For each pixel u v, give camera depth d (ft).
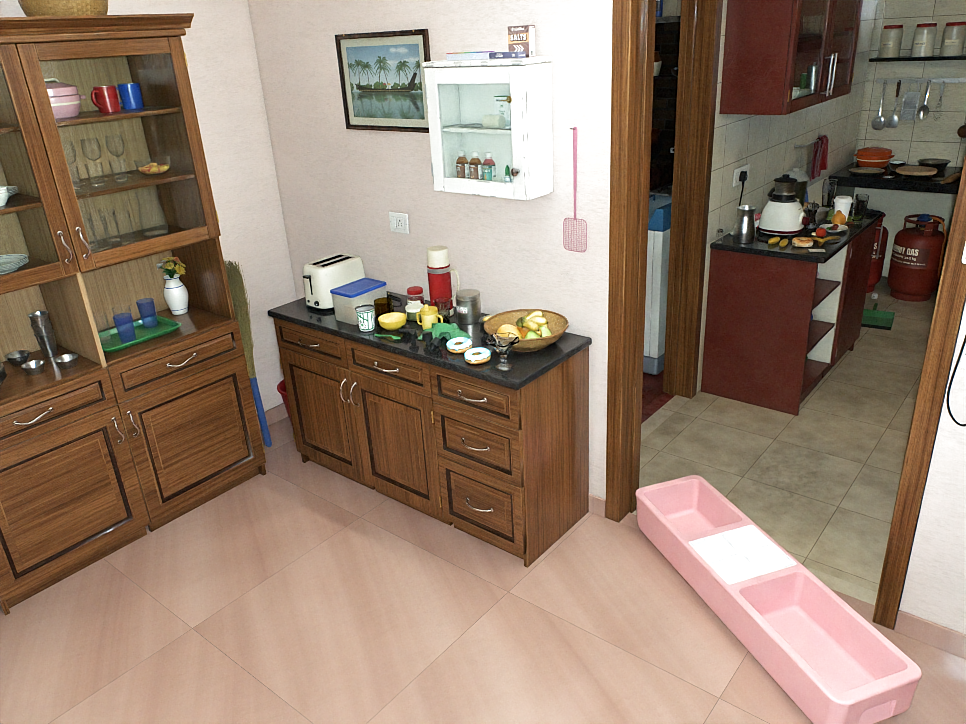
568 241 9.015
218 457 10.892
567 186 8.786
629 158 8.185
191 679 8.003
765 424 12.286
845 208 12.949
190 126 9.488
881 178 16.244
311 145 11.449
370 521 10.429
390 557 9.685
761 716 7.189
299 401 11.323
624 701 7.433
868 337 15.293
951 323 6.697
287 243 12.727
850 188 18.116
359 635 8.452
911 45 16.690
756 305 12.268
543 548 9.558
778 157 14.052
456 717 7.370
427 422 9.502
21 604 9.255
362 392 10.184
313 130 11.300
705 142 11.496
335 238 11.860
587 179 8.583
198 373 10.335
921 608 7.829
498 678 7.783
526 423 8.593
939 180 15.734
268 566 9.656
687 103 11.424
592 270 8.972
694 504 10.023
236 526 10.498
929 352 6.895
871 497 10.301
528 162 8.430
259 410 12.236
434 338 9.134
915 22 16.501
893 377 13.586
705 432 12.156
